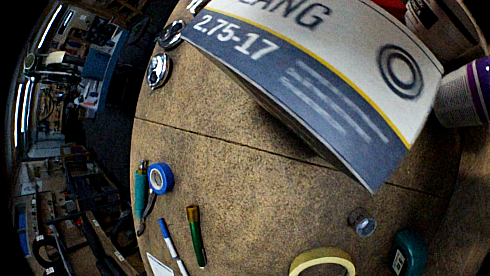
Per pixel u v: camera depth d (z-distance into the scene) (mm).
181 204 222
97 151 2100
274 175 176
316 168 162
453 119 64
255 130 181
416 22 75
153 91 233
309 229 166
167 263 257
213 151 198
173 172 222
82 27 1715
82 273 415
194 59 203
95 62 530
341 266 153
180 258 238
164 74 205
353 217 139
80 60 413
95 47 2857
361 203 147
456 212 70
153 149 235
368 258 141
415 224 118
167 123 222
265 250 184
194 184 211
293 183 171
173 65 217
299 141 167
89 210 911
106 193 1273
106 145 1889
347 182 152
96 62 538
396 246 115
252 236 188
